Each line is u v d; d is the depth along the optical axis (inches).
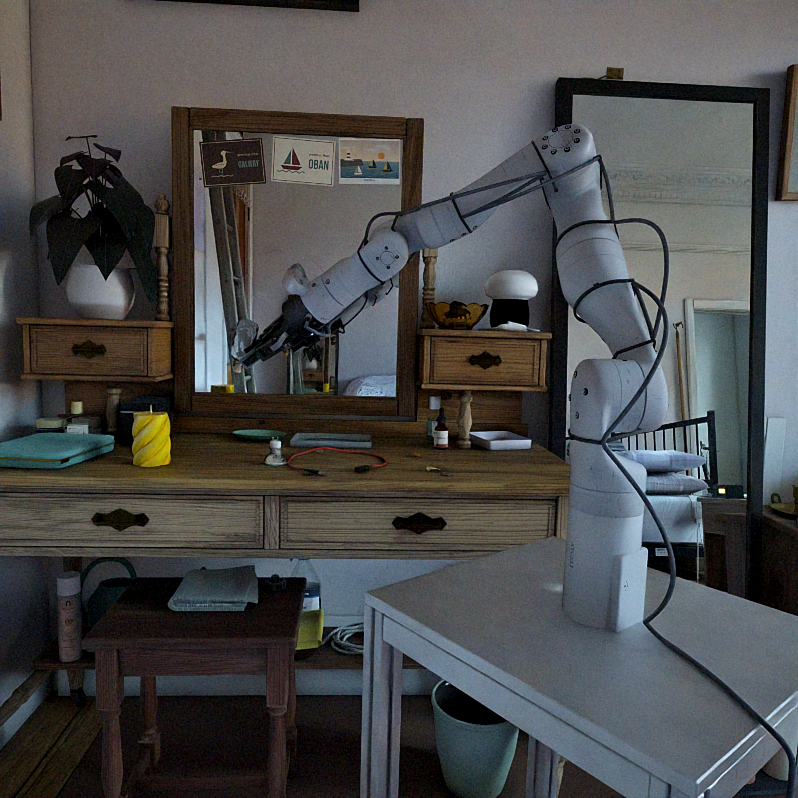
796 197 64.85
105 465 47.88
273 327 43.89
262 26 61.16
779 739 22.46
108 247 51.58
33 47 60.28
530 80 63.06
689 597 34.44
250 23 61.07
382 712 33.59
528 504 47.12
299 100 62.11
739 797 54.76
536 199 64.41
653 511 26.67
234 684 67.51
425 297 60.69
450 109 62.97
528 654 27.80
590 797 54.25
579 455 30.57
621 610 30.11
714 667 27.16
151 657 44.82
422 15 61.83
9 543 45.46
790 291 66.91
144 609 48.13
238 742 60.06
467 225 39.65
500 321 59.56
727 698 24.84
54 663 57.04
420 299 64.93
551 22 62.54
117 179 55.21
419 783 55.32
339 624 67.78
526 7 62.26
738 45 63.76
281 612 48.30
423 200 63.83
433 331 55.94
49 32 60.20
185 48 61.01
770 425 67.48
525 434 65.03
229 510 46.04
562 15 62.52
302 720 63.72
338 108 62.39
